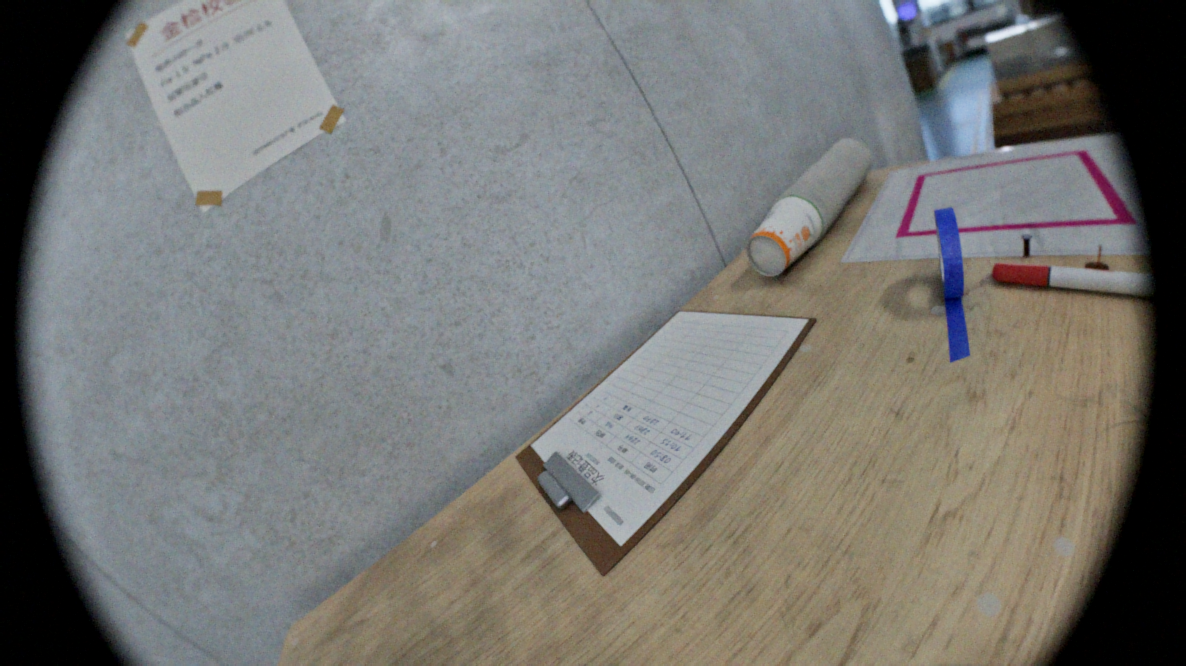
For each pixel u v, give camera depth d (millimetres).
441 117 384
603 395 429
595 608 199
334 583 369
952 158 406
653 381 396
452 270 416
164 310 257
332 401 363
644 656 156
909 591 109
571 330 497
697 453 270
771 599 149
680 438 296
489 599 243
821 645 115
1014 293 180
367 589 317
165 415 262
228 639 288
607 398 418
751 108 629
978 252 237
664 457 287
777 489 205
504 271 446
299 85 298
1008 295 184
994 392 148
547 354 485
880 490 159
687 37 540
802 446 221
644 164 523
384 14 326
